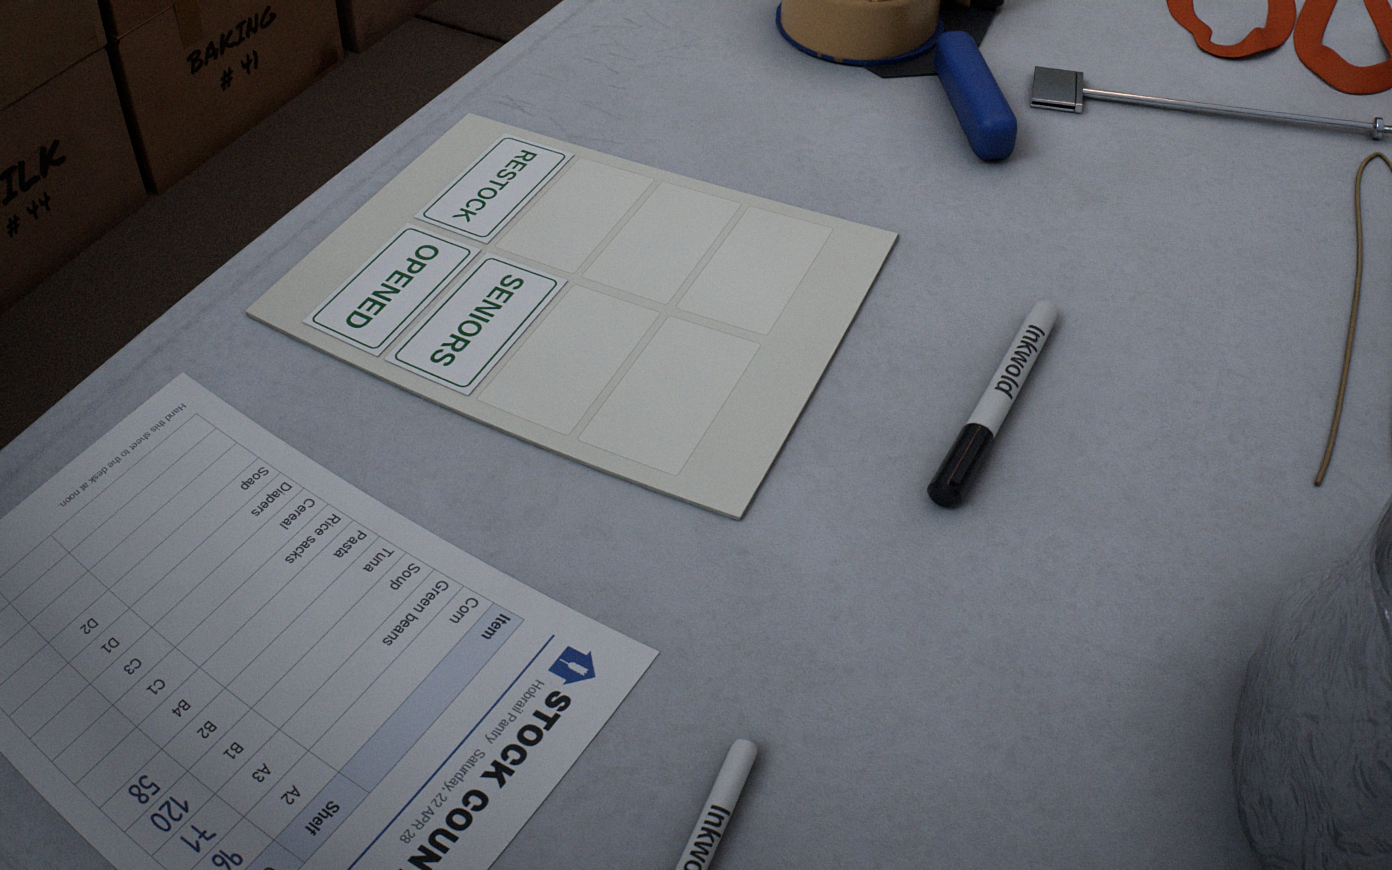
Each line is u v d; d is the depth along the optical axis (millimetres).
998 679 400
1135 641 413
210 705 351
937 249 641
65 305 1500
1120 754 365
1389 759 333
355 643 392
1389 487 478
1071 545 461
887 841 334
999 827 339
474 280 592
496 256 611
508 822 330
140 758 320
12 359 1380
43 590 378
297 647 385
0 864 255
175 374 509
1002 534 467
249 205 1768
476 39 2282
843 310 591
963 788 355
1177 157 727
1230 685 389
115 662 357
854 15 792
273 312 555
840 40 803
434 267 598
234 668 369
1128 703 386
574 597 428
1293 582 434
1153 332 583
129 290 1553
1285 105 786
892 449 511
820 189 686
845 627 423
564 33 833
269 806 317
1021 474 498
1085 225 663
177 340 530
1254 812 334
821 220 656
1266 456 502
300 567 421
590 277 603
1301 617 417
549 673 392
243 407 498
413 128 718
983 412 514
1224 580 439
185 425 480
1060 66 823
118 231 1669
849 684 398
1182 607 427
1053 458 506
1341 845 314
